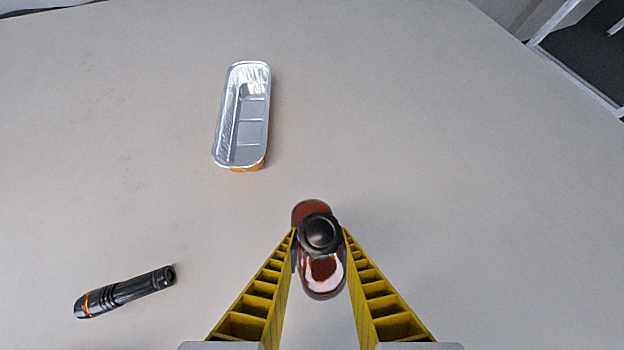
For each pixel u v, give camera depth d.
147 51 0.530
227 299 0.309
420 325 0.075
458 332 0.298
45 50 0.523
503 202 0.382
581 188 0.398
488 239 0.354
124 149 0.410
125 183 0.381
